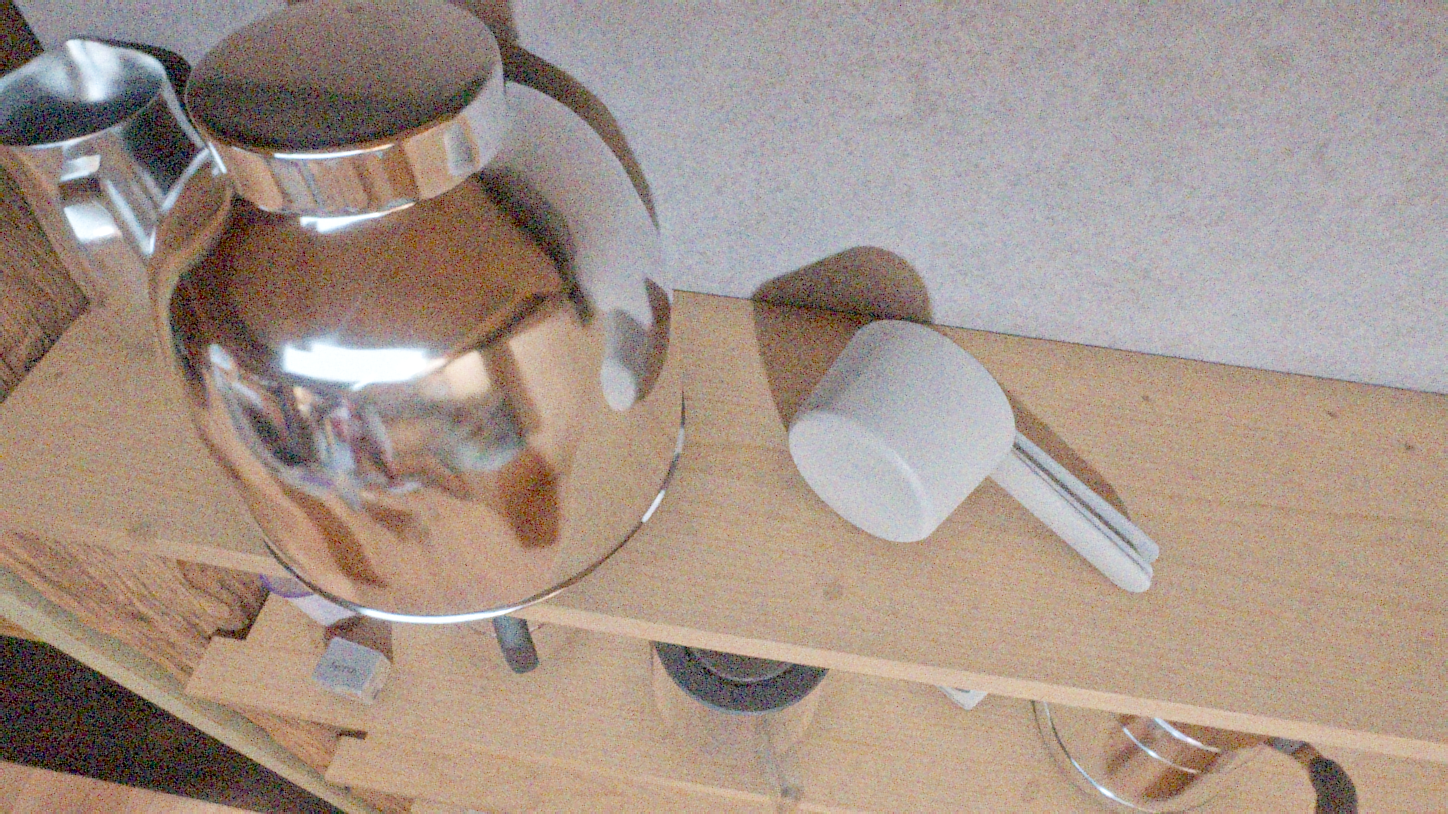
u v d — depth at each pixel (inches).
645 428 12.30
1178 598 13.35
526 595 12.74
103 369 15.70
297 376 9.13
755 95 13.54
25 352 15.71
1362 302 14.87
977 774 22.11
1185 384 16.26
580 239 10.24
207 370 9.46
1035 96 12.75
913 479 11.74
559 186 10.30
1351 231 13.73
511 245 9.64
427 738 22.41
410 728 22.44
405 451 9.71
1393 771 22.38
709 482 14.51
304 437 9.53
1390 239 13.72
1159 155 13.20
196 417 10.13
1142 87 12.35
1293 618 13.18
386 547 10.86
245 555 13.38
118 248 12.59
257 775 62.92
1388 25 11.05
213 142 8.59
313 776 43.40
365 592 12.02
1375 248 13.91
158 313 9.83
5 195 14.79
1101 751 20.72
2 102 13.56
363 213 9.01
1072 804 21.68
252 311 9.07
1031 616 13.10
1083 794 21.84
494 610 12.74
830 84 13.17
